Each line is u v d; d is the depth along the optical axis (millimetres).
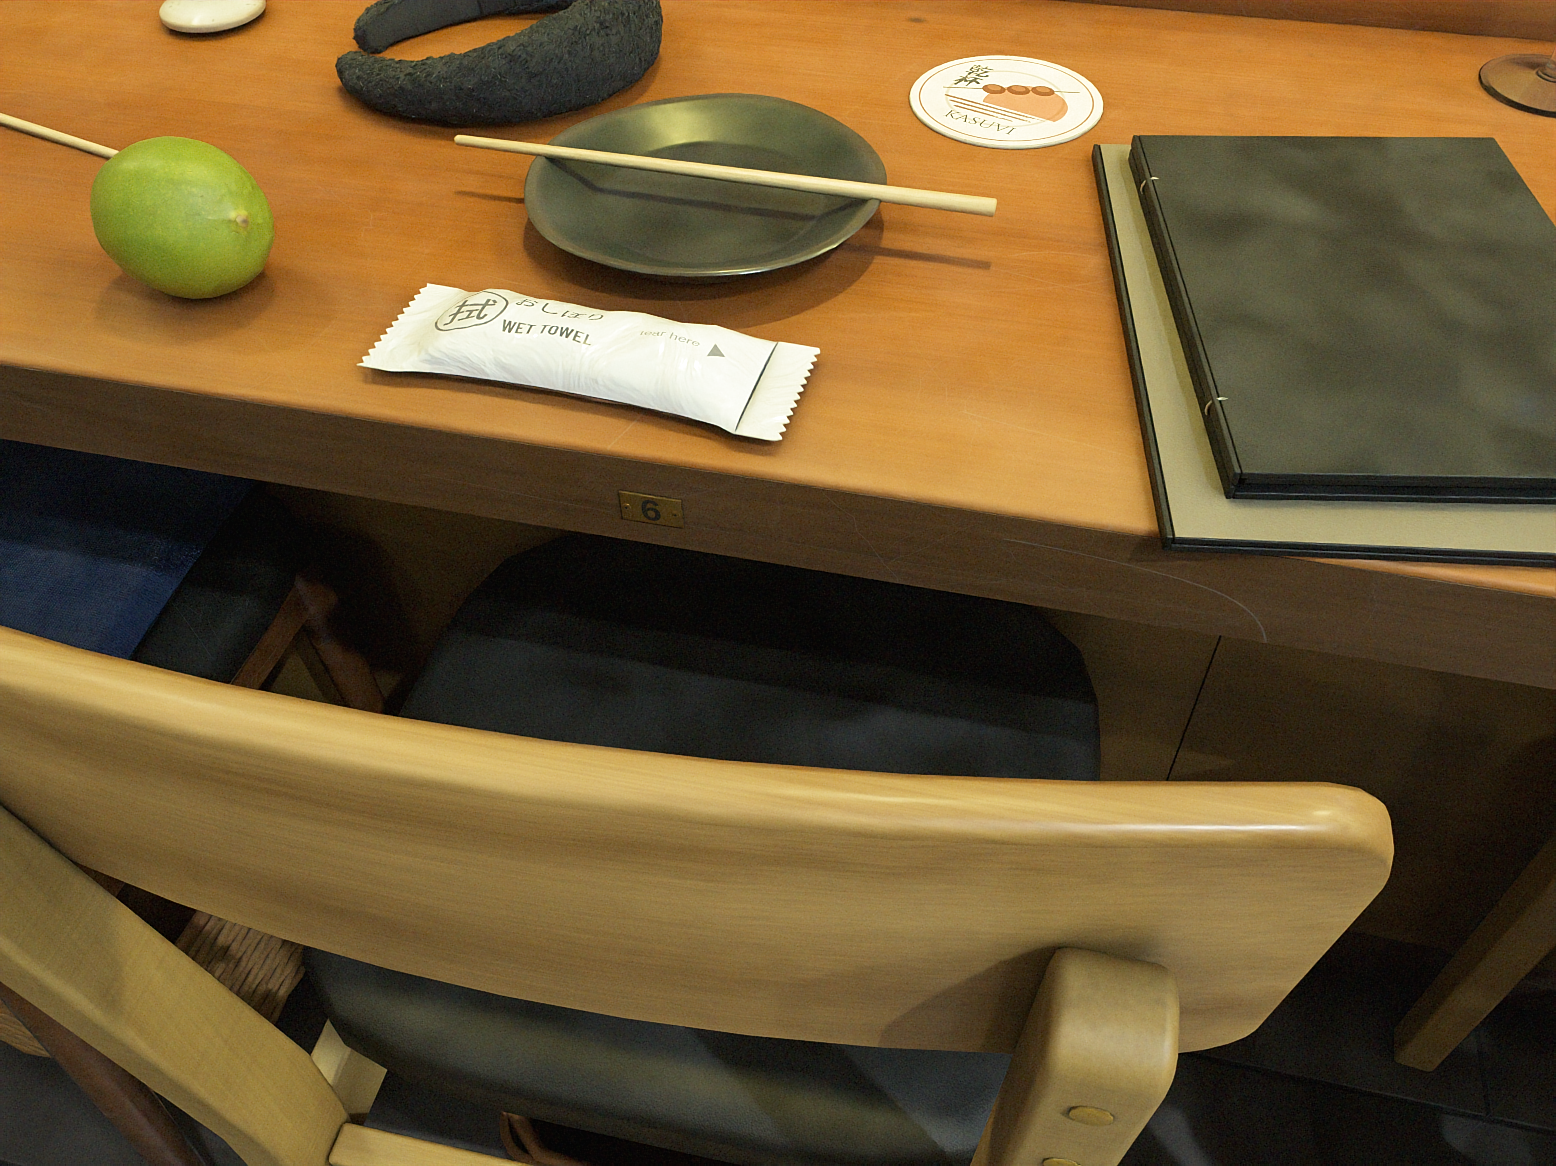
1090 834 248
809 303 512
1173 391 460
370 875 315
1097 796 252
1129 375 477
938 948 299
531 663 761
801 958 312
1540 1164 985
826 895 277
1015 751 713
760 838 256
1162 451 438
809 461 447
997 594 460
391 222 558
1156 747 912
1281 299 477
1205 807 250
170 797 306
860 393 472
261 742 266
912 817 250
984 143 595
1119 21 686
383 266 534
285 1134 578
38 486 832
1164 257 505
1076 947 294
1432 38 667
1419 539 407
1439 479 411
